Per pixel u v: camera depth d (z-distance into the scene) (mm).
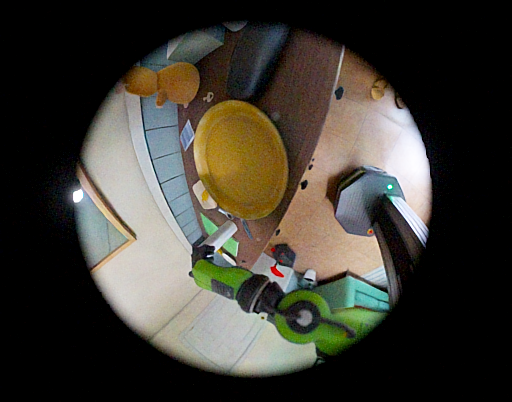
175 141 298
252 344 697
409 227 165
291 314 65
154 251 387
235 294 119
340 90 117
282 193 155
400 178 375
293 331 55
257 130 150
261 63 71
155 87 96
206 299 1128
